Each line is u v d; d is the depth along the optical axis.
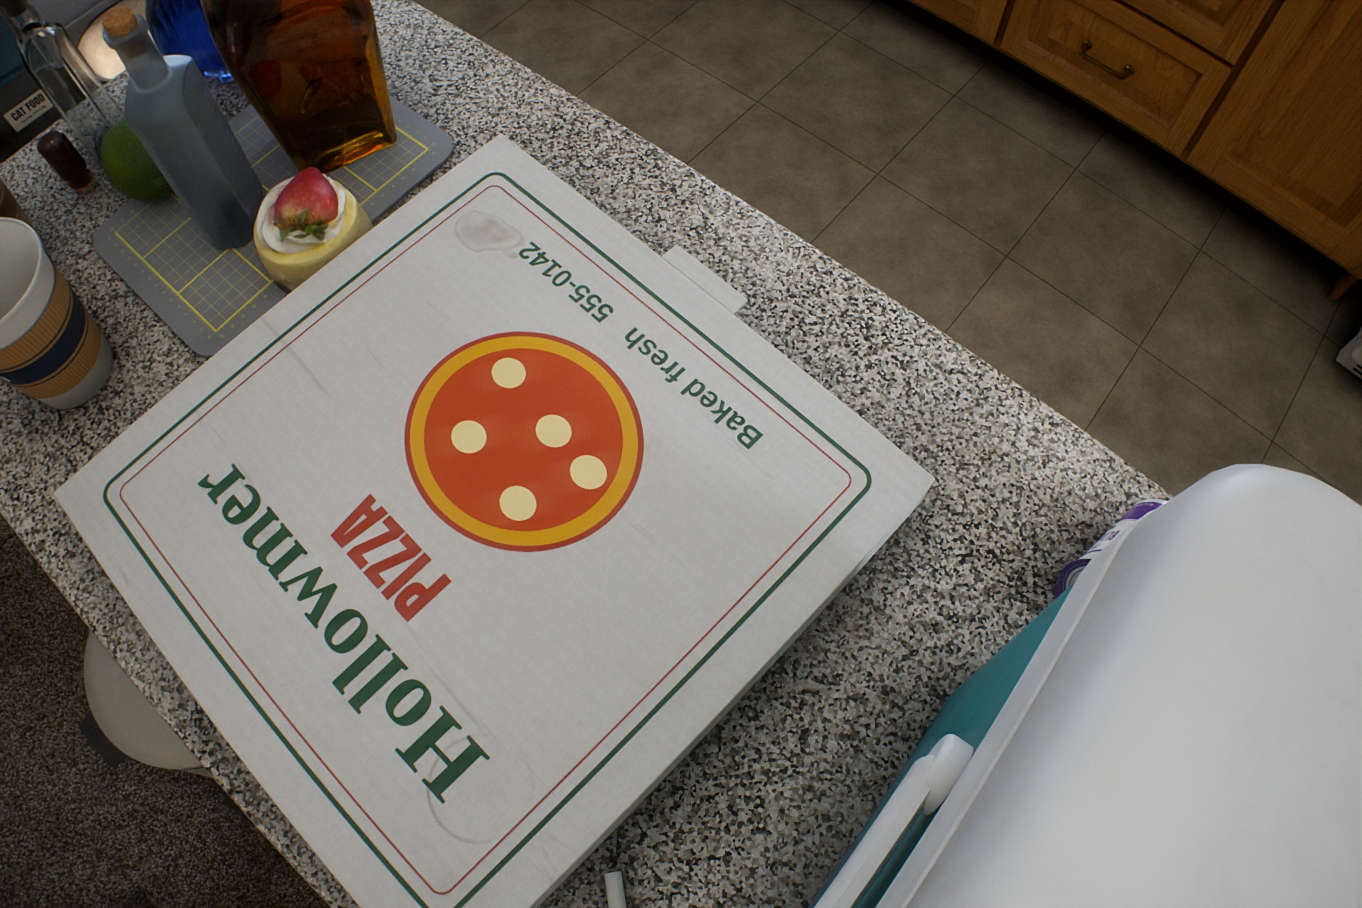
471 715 0.454
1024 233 1.762
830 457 0.512
